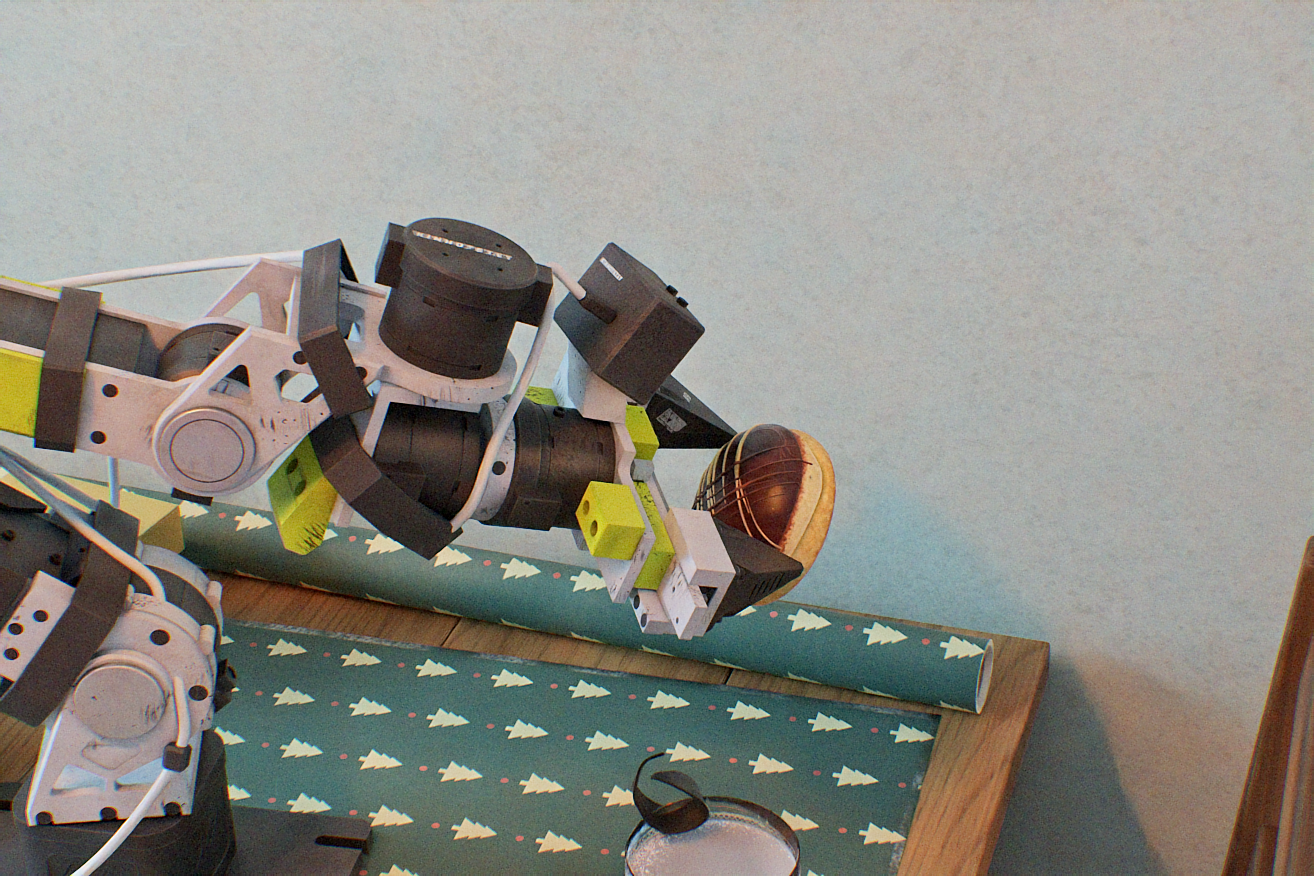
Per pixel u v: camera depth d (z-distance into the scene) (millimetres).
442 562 1401
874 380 1360
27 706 1100
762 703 1335
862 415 1373
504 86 1344
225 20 1380
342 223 1422
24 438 1581
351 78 1372
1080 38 1226
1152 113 1234
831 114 1290
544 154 1357
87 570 1085
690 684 1353
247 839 1224
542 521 1095
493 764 1292
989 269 1305
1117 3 1212
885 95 1275
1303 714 1080
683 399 1197
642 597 1094
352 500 1051
